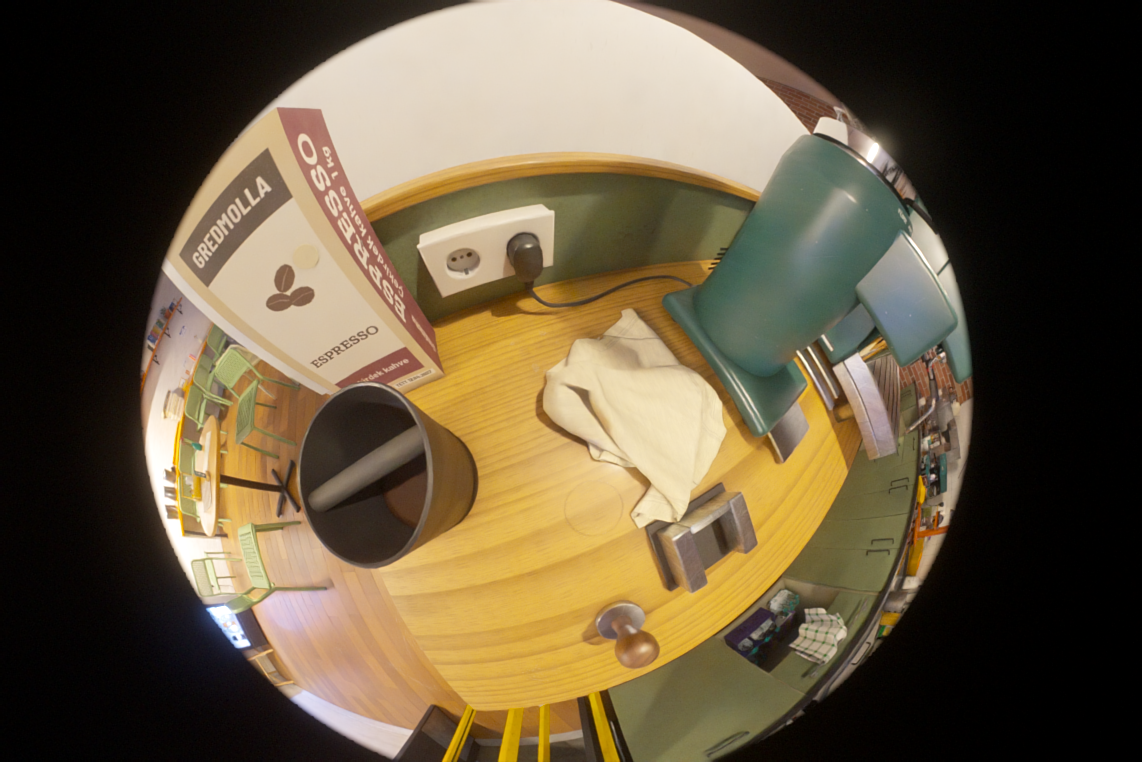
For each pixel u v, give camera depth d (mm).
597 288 361
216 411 960
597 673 139
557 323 328
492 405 277
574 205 237
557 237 279
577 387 251
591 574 203
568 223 262
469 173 150
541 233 227
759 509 224
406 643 628
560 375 240
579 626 174
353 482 126
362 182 148
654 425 254
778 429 254
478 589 190
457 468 179
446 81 72
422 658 592
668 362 296
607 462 254
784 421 259
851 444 254
